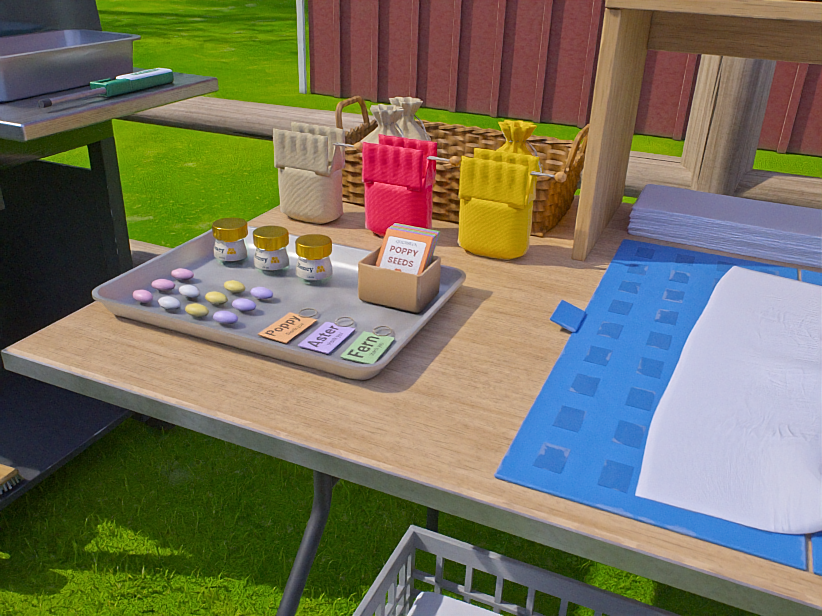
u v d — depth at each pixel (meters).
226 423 0.643
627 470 0.589
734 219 1.009
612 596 1.113
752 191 1.274
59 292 1.794
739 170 1.269
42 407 1.756
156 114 1.720
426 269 0.812
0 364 1.918
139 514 1.622
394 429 0.635
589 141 0.907
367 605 1.086
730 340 0.783
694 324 0.815
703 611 1.435
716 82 1.218
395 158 0.960
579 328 0.799
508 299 0.866
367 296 0.834
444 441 0.623
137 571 1.470
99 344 0.747
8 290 1.871
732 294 0.884
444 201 1.070
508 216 0.930
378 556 1.535
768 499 0.558
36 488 1.686
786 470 0.577
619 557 0.530
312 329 0.783
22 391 1.813
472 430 0.637
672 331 0.799
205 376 0.700
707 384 0.705
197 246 0.932
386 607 1.199
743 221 1.003
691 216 1.018
